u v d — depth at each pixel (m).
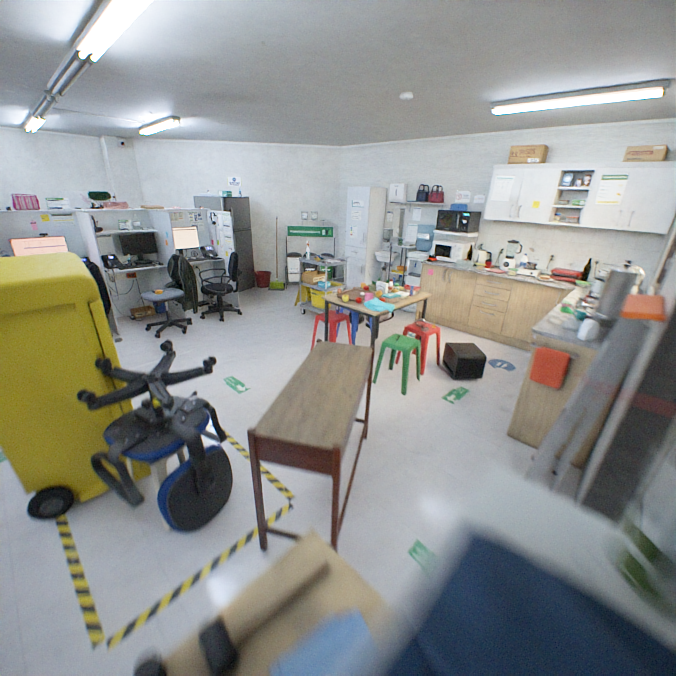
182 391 2.910
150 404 1.678
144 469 1.978
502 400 2.958
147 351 3.613
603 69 2.019
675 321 1.107
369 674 0.213
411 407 2.812
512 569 0.253
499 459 2.267
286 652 0.649
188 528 1.620
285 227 6.102
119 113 3.682
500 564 0.254
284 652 0.649
